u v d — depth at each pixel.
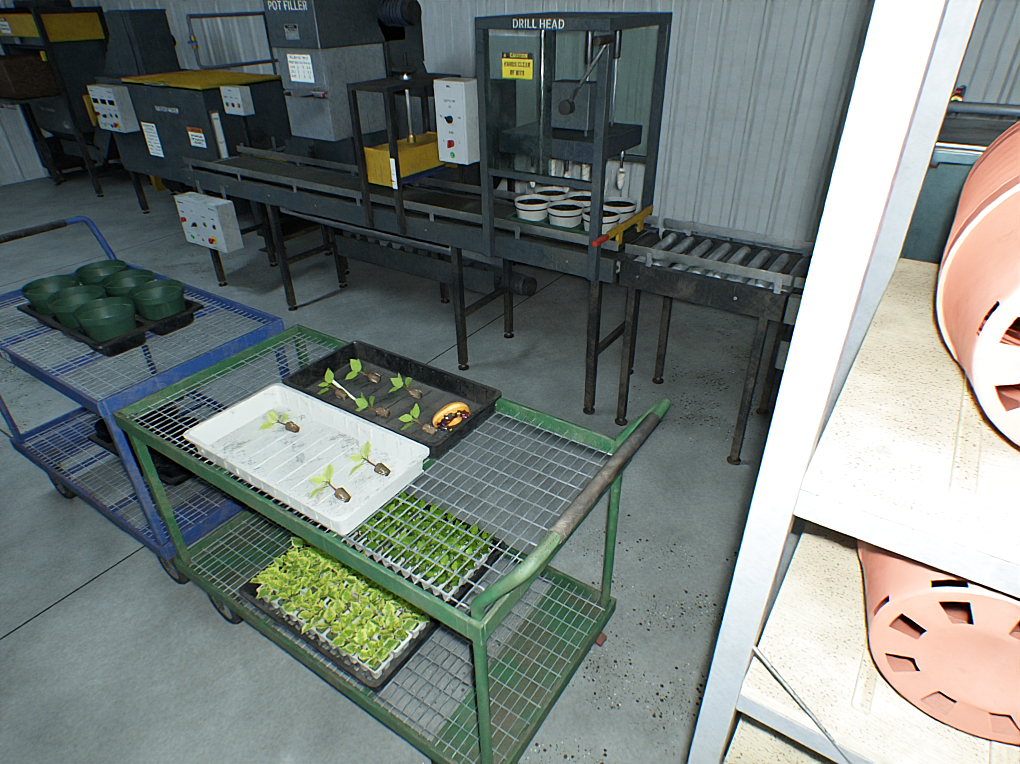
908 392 0.655
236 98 4.442
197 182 4.068
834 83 3.326
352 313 4.072
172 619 2.096
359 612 1.697
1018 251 0.489
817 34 3.273
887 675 0.639
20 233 2.404
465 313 3.305
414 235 3.198
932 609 0.579
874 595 0.637
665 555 2.299
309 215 3.766
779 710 0.692
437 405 1.708
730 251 2.761
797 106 3.458
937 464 0.556
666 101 3.843
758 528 0.595
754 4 3.366
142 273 2.241
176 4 5.941
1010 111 1.767
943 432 0.596
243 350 1.955
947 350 0.728
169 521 1.875
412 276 4.583
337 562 1.841
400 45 3.418
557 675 1.633
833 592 0.810
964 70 3.013
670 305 3.071
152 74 5.396
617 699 1.837
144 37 5.265
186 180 4.138
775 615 0.782
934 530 0.505
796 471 0.546
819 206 3.617
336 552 1.278
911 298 0.849
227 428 1.607
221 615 2.088
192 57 6.151
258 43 5.565
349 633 1.638
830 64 3.299
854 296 0.457
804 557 0.860
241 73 5.431
